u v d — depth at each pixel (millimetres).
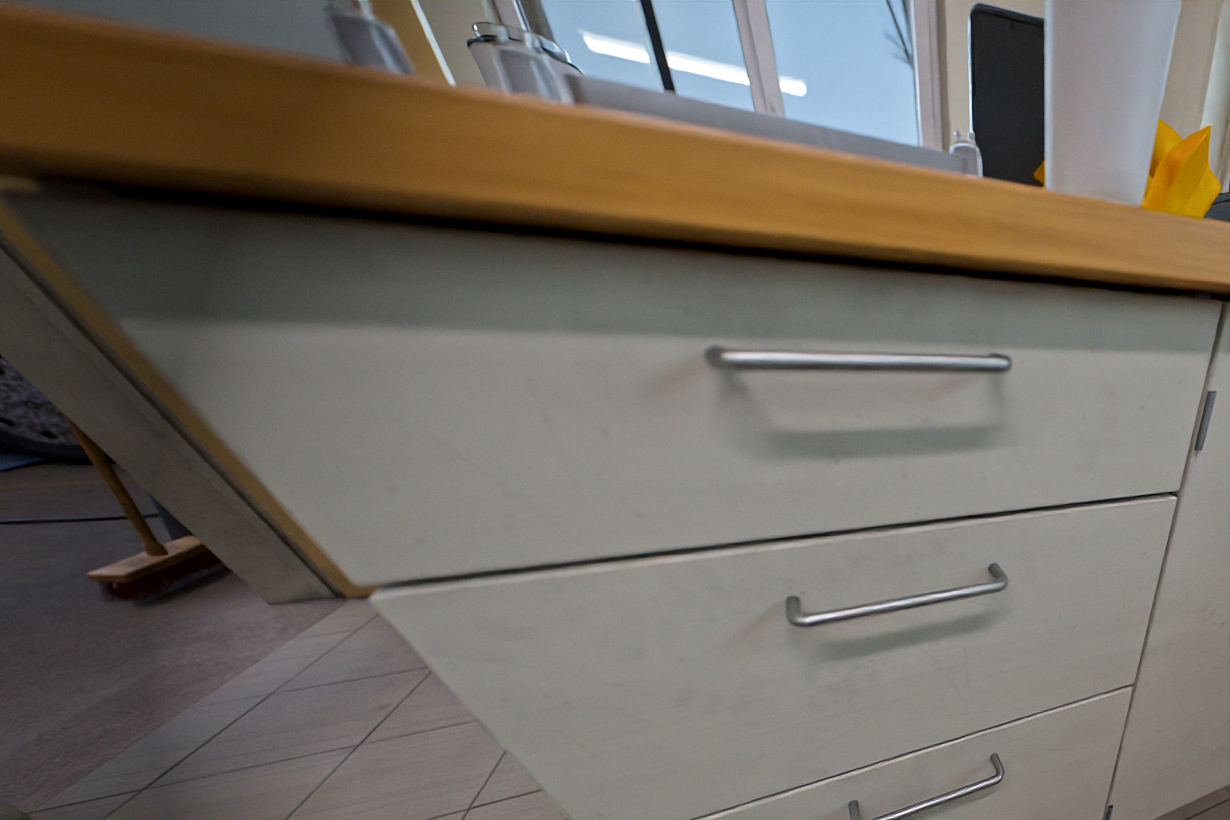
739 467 274
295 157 150
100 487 2179
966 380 302
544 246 200
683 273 222
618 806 359
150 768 949
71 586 1484
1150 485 416
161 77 135
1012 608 423
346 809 894
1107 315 319
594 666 298
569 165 174
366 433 206
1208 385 387
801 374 262
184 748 993
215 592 1492
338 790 927
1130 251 275
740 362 220
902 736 450
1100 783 676
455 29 1288
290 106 145
